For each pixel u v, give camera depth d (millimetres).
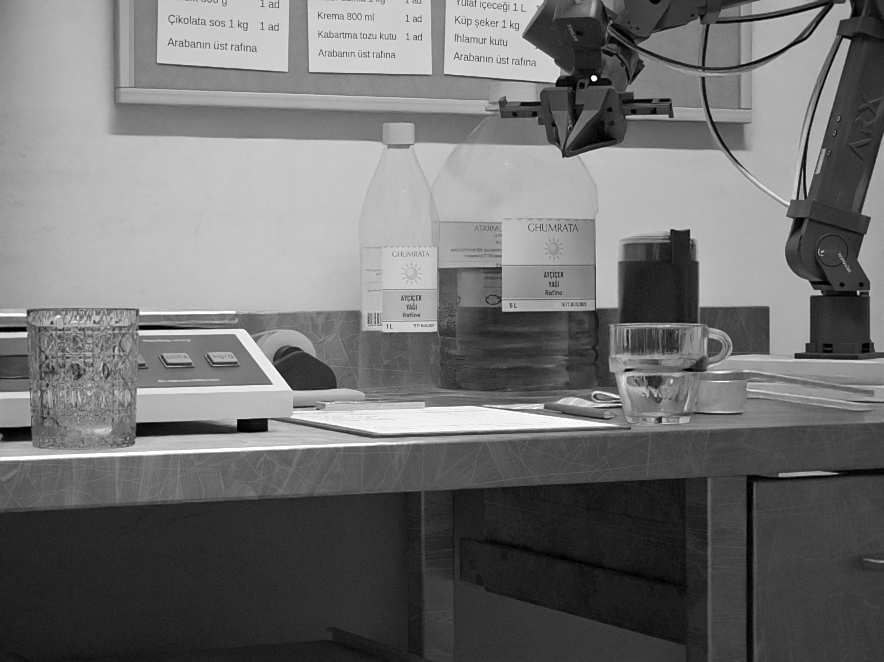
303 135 2396
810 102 2354
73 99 2284
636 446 1819
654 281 2412
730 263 2639
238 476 1667
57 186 2279
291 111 2390
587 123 2136
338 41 2393
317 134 2403
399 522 2457
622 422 1933
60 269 2282
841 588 1944
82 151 2289
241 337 1906
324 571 2419
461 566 2402
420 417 1953
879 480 1959
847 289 2250
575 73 2188
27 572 2274
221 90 2337
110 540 2312
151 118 2321
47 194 2274
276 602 2395
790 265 2307
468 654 2498
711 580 1890
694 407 2049
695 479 1905
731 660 1900
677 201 2605
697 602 1905
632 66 2243
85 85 2289
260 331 2356
